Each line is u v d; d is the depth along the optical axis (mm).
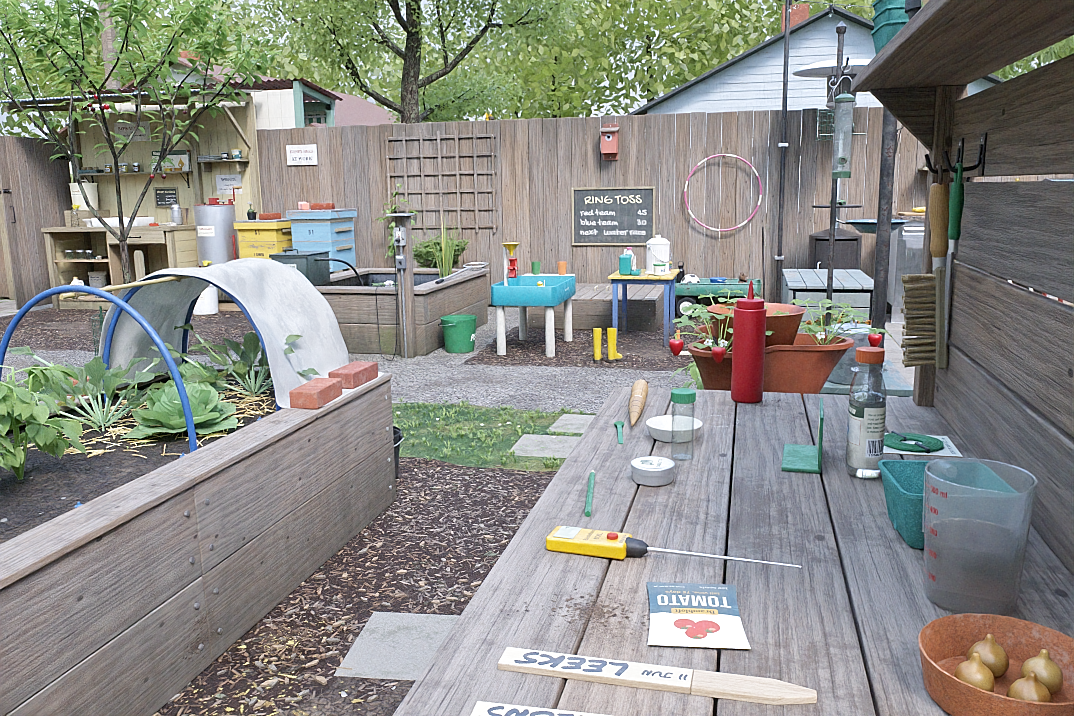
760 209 7857
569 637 721
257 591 2373
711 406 1466
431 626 2346
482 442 4054
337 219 8304
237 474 2262
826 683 646
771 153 7742
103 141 9298
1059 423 853
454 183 8500
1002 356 1052
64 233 9247
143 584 1915
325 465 2740
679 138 7908
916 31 864
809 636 715
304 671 2138
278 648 2245
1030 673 589
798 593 790
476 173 8399
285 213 8997
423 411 4555
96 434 2596
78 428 2193
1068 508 822
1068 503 823
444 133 8428
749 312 1449
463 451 3866
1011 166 1037
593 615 757
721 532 933
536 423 4366
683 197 8001
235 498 2256
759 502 1019
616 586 812
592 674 654
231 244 8681
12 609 1566
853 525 945
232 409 2662
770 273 7944
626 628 734
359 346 6302
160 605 1978
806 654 687
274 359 2758
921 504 856
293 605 2482
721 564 855
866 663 683
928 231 1390
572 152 8166
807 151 7666
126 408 2868
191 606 2086
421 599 2507
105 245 9542
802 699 620
